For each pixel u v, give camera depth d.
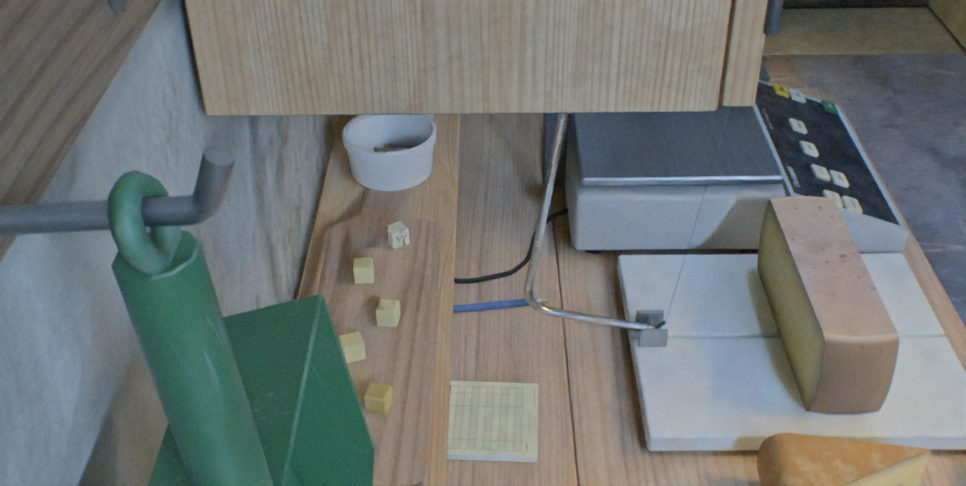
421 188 1.017
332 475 0.501
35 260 0.397
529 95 0.593
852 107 3.381
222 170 0.266
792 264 1.104
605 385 1.138
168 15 0.561
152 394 0.526
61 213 0.274
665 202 1.264
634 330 1.164
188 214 0.273
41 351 0.401
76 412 0.433
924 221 2.866
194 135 0.607
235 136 0.701
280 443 0.372
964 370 1.108
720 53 0.577
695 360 1.123
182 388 0.298
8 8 0.319
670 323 1.173
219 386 0.304
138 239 0.267
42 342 0.402
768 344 1.142
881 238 1.292
